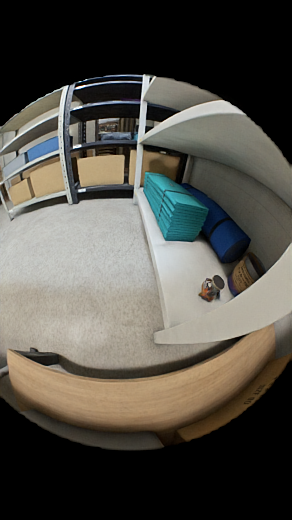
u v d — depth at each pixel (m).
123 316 0.347
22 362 0.081
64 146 0.429
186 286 0.269
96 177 0.721
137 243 0.554
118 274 0.443
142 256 0.505
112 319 0.339
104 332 0.311
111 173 0.713
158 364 0.252
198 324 0.113
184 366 0.240
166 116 0.345
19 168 0.398
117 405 0.073
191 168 0.561
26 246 0.515
